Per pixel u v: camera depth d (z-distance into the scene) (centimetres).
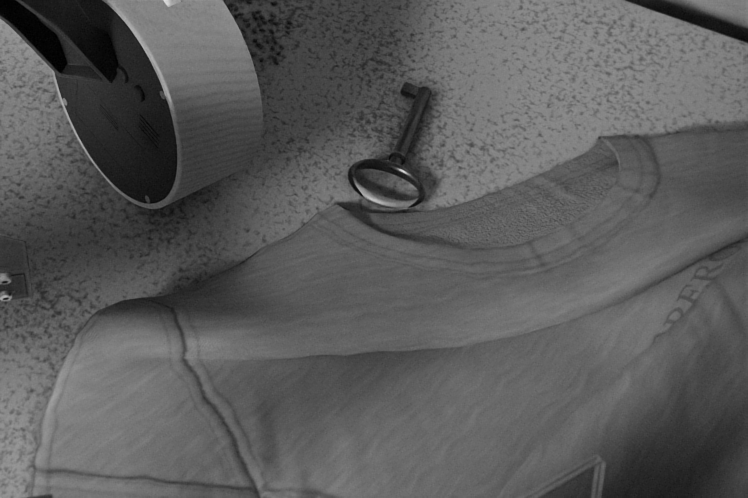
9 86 86.0
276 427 74.9
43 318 77.5
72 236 80.6
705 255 80.4
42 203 81.6
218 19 77.0
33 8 71.7
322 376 76.3
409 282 78.2
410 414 76.1
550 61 91.8
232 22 77.2
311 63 89.6
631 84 91.4
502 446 75.7
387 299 77.3
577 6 94.7
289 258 80.0
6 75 86.5
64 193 82.2
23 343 76.5
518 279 79.3
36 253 79.7
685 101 91.1
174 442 73.8
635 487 73.9
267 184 84.0
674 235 80.3
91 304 78.3
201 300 77.2
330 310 76.3
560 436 73.0
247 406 75.4
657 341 75.4
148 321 74.4
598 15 94.5
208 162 77.7
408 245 80.3
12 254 56.5
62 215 81.3
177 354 74.6
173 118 75.6
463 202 84.8
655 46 93.5
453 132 87.7
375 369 77.2
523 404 77.2
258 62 89.1
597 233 81.6
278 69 89.0
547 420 76.8
